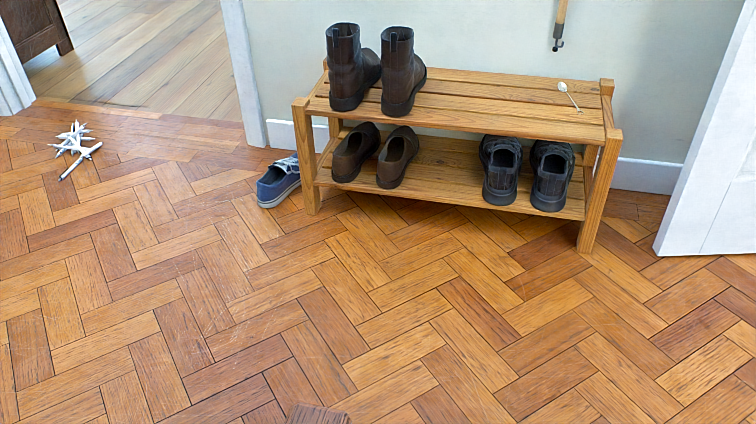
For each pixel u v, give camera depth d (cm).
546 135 132.2
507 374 122.6
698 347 127.0
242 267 149.1
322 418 41.1
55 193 175.4
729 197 136.4
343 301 139.4
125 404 118.9
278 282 144.8
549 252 151.2
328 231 159.4
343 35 140.7
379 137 171.7
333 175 155.4
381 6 155.3
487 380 121.6
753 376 121.0
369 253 152.2
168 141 197.0
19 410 118.3
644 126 158.9
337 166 152.6
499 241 154.8
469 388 120.2
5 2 221.5
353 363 125.5
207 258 152.0
